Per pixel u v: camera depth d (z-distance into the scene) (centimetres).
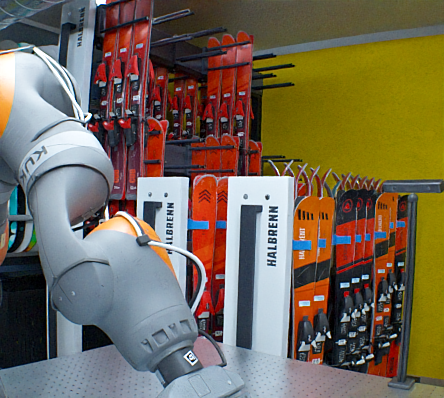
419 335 324.8
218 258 216.7
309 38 375.6
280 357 146.6
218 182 214.6
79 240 55.6
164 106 311.2
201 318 203.9
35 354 301.1
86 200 64.7
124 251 56.8
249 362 141.2
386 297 264.6
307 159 383.6
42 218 59.3
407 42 337.6
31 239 309.3
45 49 329.4
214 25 355.7
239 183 174.9
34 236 309.4
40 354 304.4
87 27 232.1
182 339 55.4
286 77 397.2
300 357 176.0
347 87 365.3
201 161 304.1
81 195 63.3
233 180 176.5
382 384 121.8
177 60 295.6
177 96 341.9
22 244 302.9
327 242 191.5
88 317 54.1
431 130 326.5
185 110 336.0
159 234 196.8
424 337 322.6
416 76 333.5
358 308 216.5
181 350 55.2
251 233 164.9
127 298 55.1
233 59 309.0
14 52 75.2
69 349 230.8
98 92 401.8
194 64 314.4
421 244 328.0
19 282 333.8
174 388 50.6
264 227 168.1
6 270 437.3
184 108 344.6
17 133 66.8
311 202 177.2
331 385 122.1
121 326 54.8
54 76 77.7
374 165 350.9
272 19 339.0
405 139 337.6
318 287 189.2
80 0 237.2
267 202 167.8
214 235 210.7
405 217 291.7
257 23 348.4
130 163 229.9
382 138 347.9
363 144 356.5
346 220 212.8
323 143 375.9
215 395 53.4
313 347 187.0
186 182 193.4
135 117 225.6
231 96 307.8
